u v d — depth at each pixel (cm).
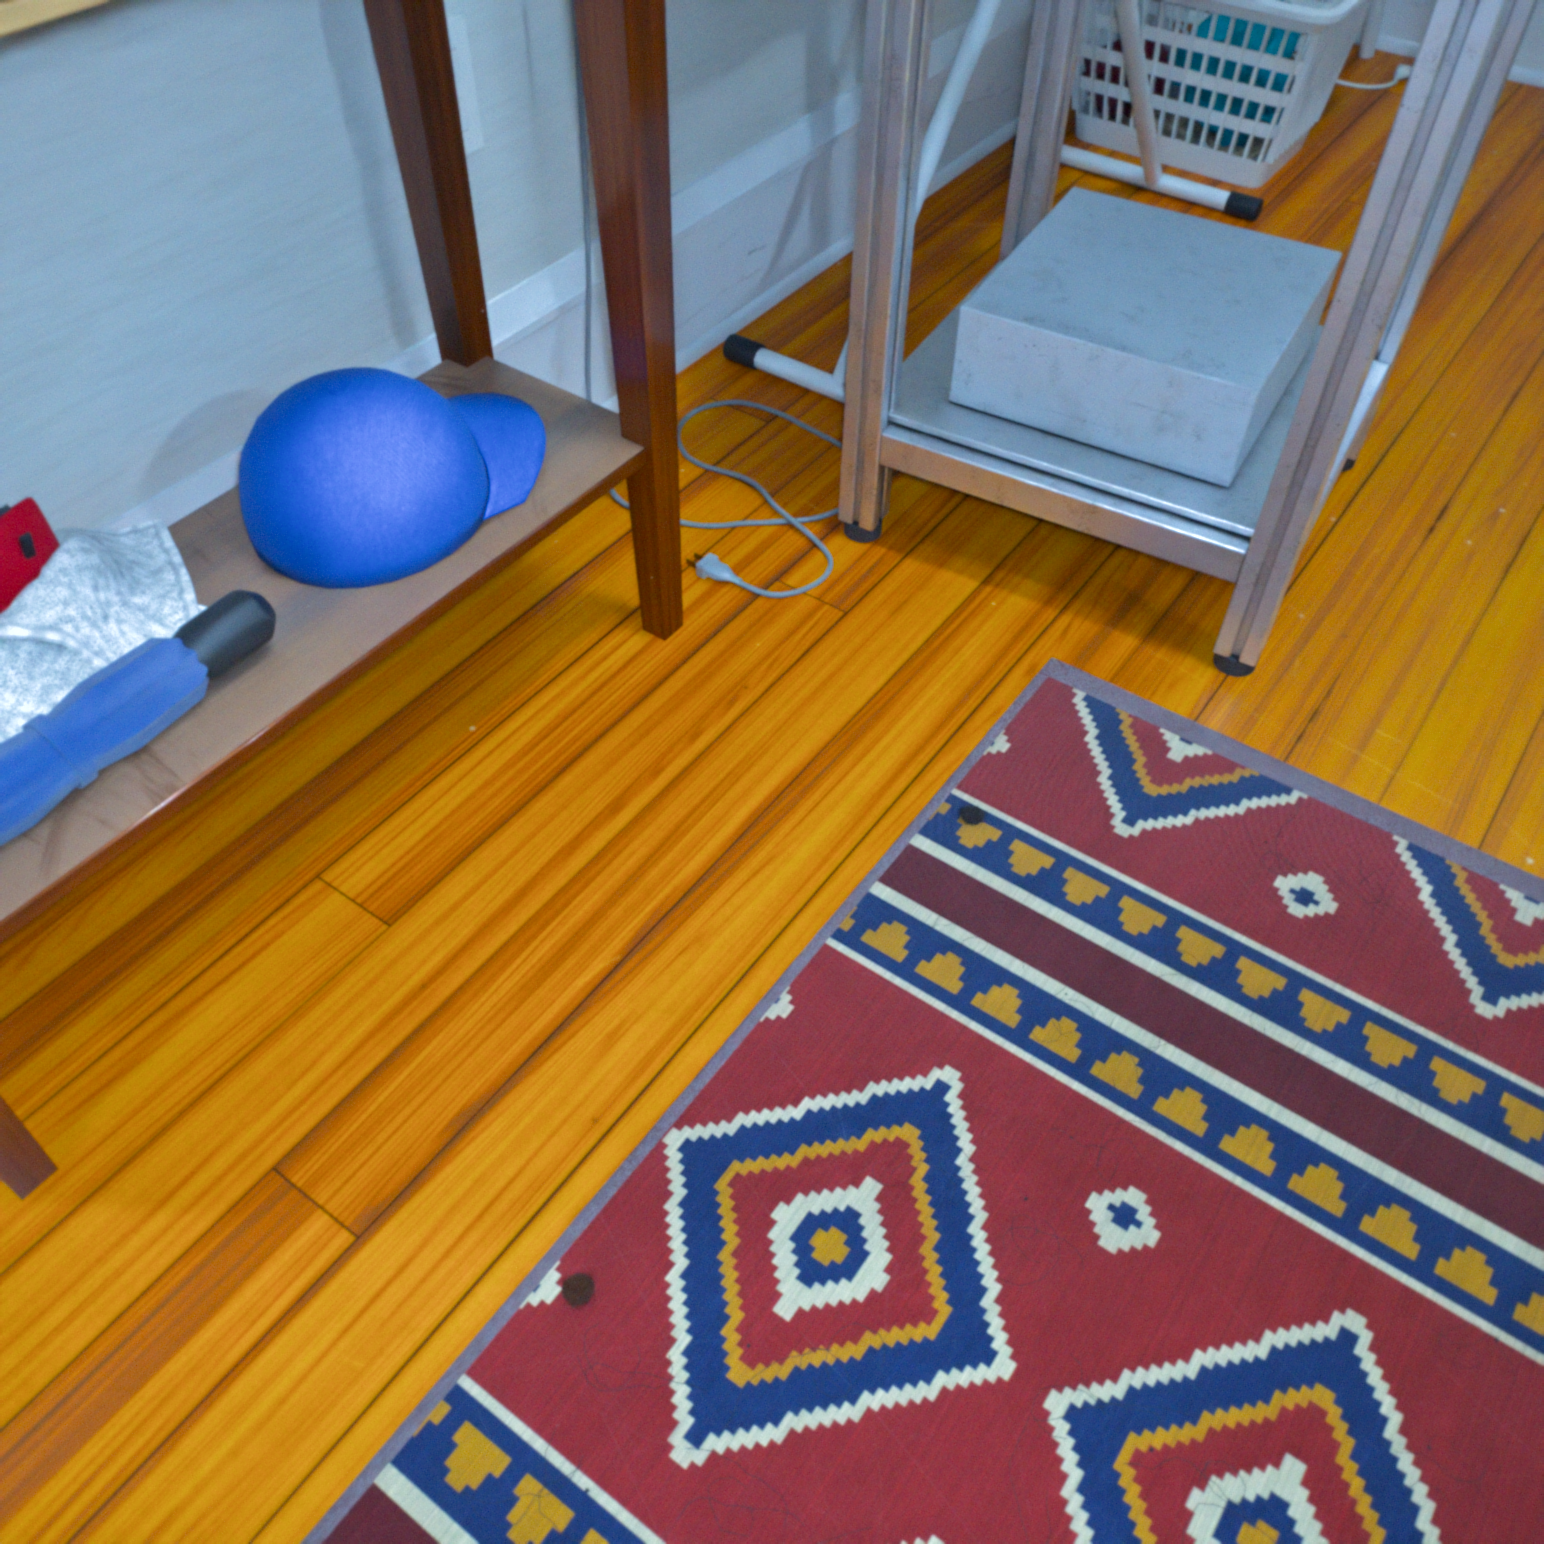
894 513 144.5
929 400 132.3
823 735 122.4
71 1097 97.5
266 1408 83.5
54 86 91.9
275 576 102.6
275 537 100.2
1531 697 126.6
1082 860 112.3
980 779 118.2
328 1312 87.4
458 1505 79.5
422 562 102.4
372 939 106.9
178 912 108.5
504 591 135.3
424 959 105.7
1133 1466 81.3
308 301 116.6
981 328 125.0
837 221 178.8
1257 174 195.3
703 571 136.1
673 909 109.2
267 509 99.2
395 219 120.4
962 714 124.4
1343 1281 88.9
